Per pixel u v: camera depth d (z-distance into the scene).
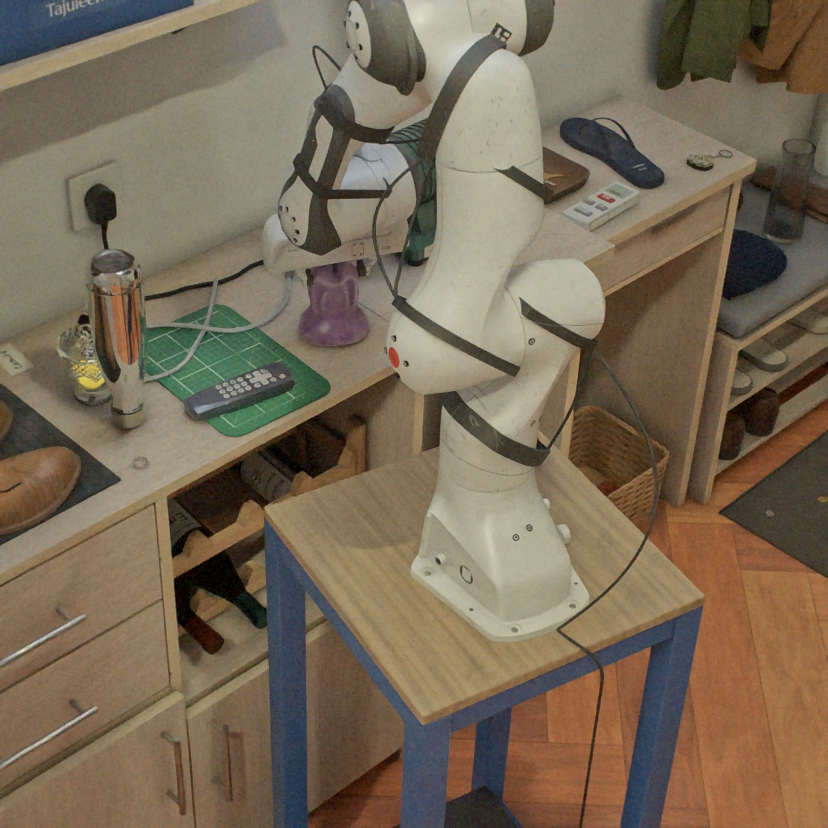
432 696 1.815
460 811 2.494
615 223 2.745
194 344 2.321
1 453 2.130
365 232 2.050
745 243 3.350
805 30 3.218
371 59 1.665
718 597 3.232
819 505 3.450
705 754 2.921
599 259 2.567
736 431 3.423
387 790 2.834
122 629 2.176
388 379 2.425
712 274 3.083
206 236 2.516
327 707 2.595
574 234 2.601
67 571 2.046
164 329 2.357
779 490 3.483
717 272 3.072
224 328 2.364
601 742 2.934
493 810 2.498
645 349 3.302
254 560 2.508
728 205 2.984
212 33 2.331
